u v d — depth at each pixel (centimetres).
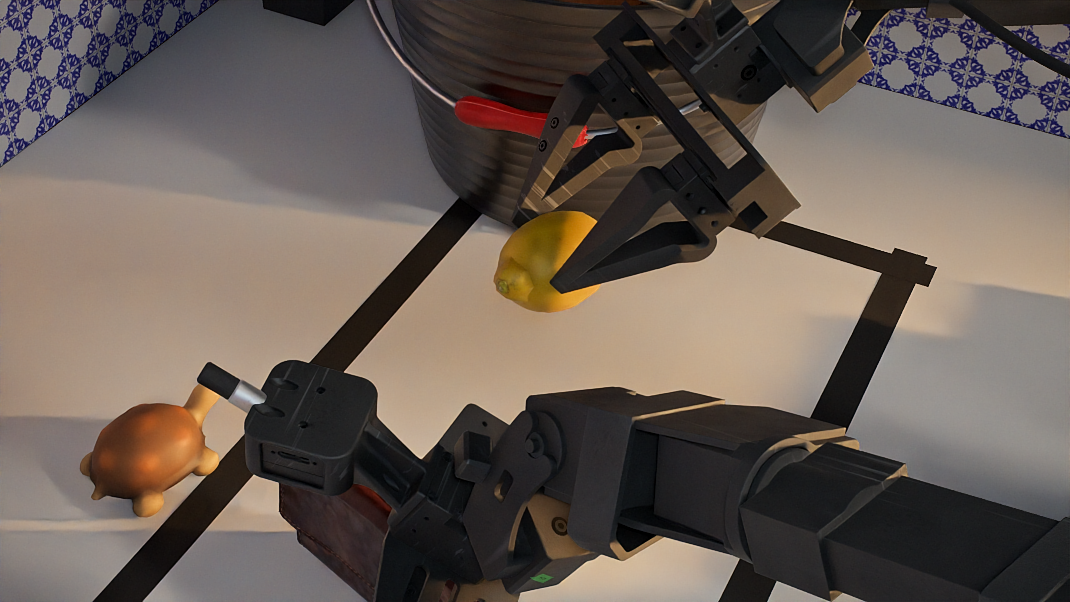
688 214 69.7
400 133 126.7
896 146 126.6
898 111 130.6
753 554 50.6
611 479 54.7
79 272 112.4
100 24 128.0
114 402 102.3
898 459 99.8
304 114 128.5
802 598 91.0
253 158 123.6
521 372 105.3
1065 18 71.5
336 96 130.6
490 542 60.7
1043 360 107.2
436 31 105.8
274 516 95.1
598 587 91.4
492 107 105.4
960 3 67.2
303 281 112.1
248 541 93.5
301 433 61.9
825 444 52.2
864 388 104.7
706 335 108.5
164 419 95.6
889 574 46.0
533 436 58.3
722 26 69.2
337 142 125.5
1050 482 98.5
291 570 91.9
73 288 111.0
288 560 92.5
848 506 48.2
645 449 55.7
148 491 94.3
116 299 110.2
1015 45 65.9
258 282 112.0
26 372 104.3
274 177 121.7
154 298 110.4
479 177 114.3
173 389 103.4
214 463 97.2
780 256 115.4
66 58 125.4
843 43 69.8
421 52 109.9
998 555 44.5
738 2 100.4
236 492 96.5
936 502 47.8
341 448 61.6
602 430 55.2
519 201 76.2
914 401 103.9
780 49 70.7
